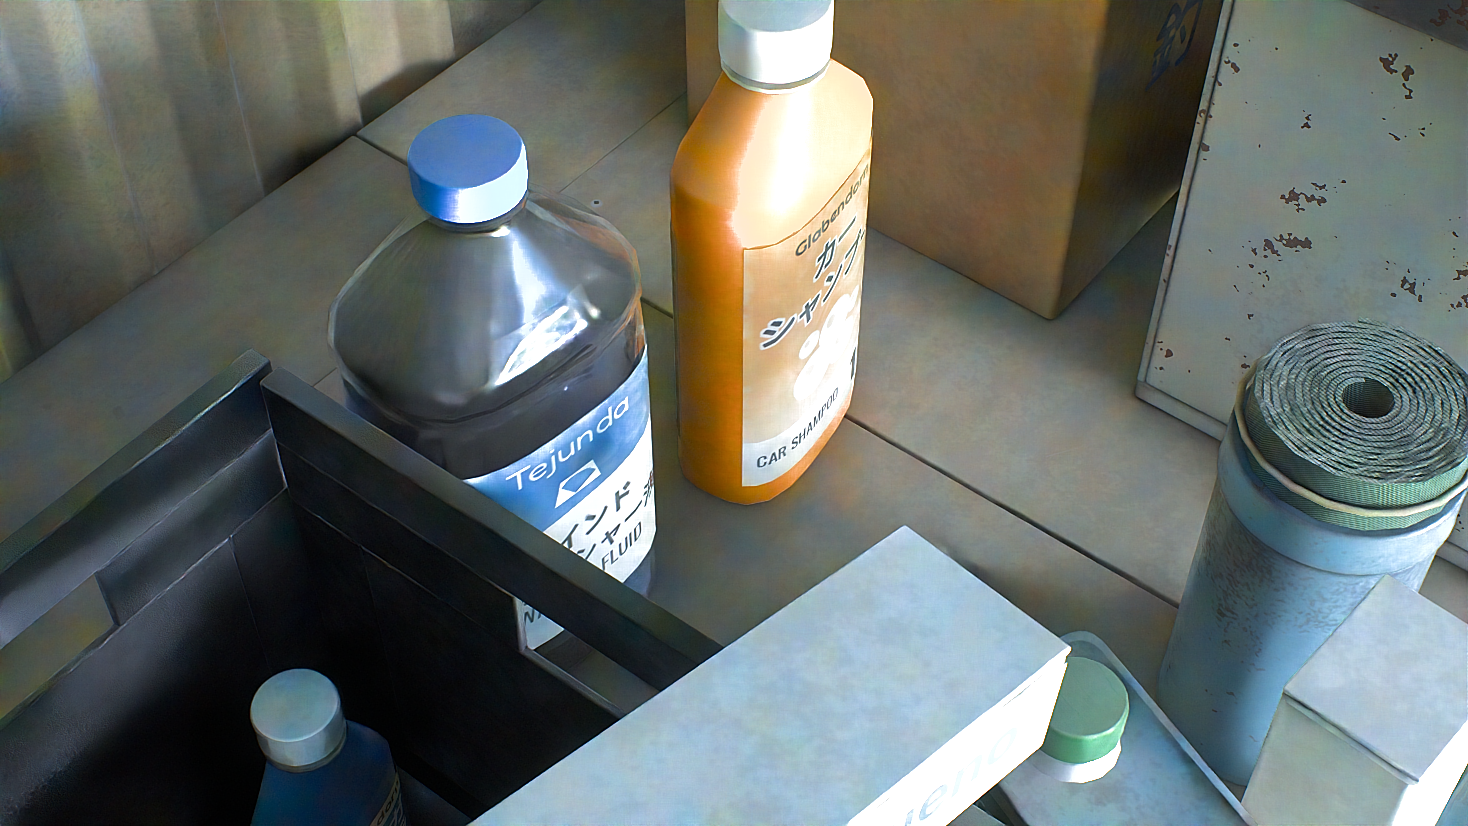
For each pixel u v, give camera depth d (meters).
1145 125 0.954
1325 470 0.665
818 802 0.486
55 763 0.665
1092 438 0.933
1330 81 0.758
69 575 0.626
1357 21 0.734
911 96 0.950
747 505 0.905
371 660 0.747
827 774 0.493
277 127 1.067
